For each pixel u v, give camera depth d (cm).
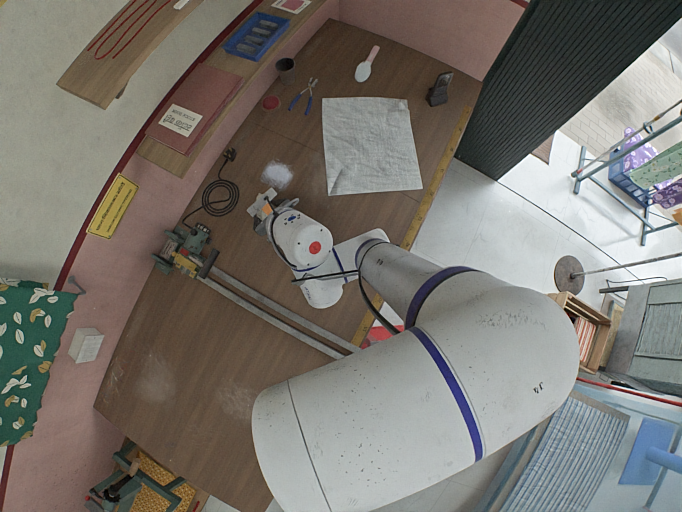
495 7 87.1
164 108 66.8
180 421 87.2
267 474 17.7
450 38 111.7
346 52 115.3
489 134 159.0
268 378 91.3
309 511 17.1
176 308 94.7
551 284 184.8
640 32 61.6
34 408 48.7
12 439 41.8
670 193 131.3
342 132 107.4
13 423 42.2
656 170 127.4
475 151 179.9
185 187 96.0
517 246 189.4
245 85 70.7
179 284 96.3
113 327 87.1
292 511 17.0
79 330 69.3
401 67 114.3
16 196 39.4
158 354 91.5
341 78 112.5
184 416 87.7
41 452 61.4
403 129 108.2
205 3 59.4
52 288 56.4
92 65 37.8
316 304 79.4
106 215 66.5
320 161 105.2
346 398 20.3
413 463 17.7
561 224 193.2
